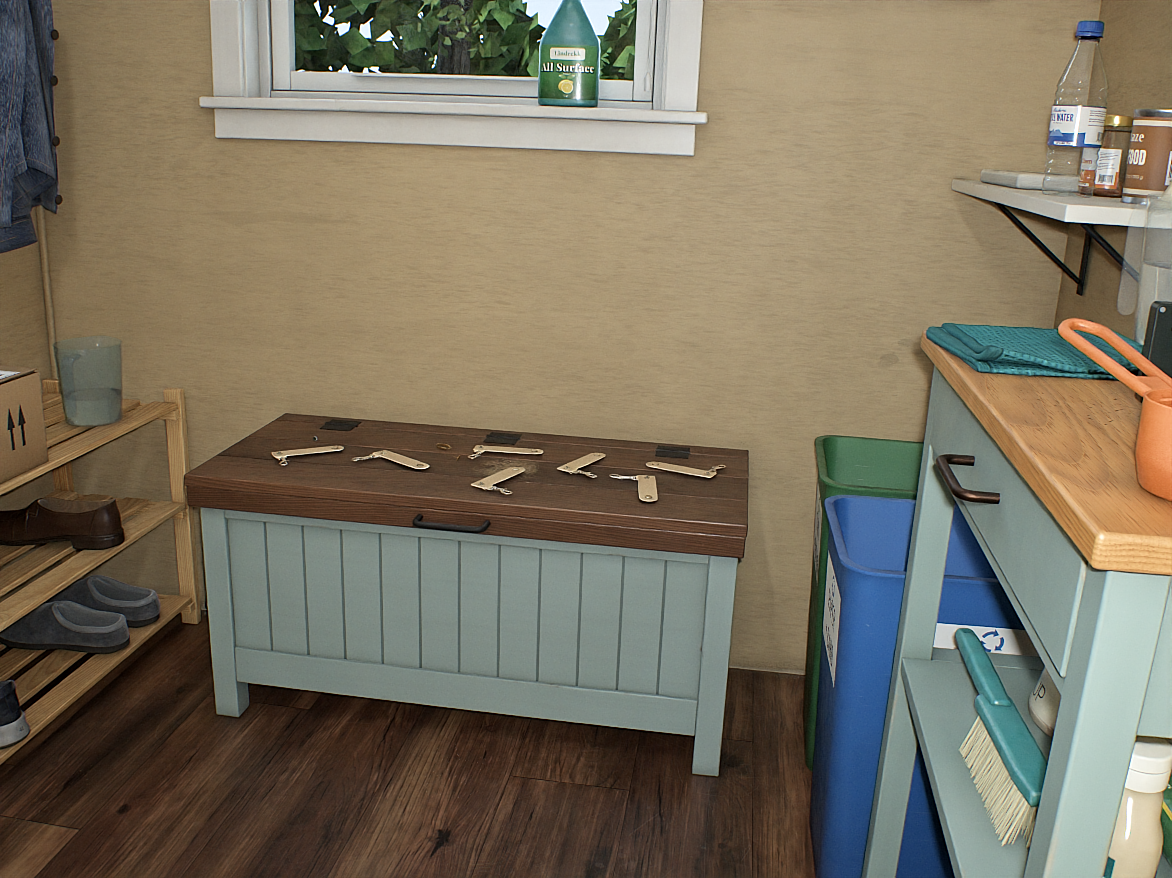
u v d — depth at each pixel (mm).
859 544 1554
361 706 1924
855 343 1908
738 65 1806
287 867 1494
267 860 1506
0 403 1560
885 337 1897
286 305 2049
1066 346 1006
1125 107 1553
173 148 1994
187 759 1736
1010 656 1204
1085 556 570
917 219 1832
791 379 1943
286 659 1818
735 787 1729
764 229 1876
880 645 1314
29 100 1758
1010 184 1504
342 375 2072
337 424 2027
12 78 1693
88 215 2058
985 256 1832
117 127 1999
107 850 1505
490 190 1929
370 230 1982
